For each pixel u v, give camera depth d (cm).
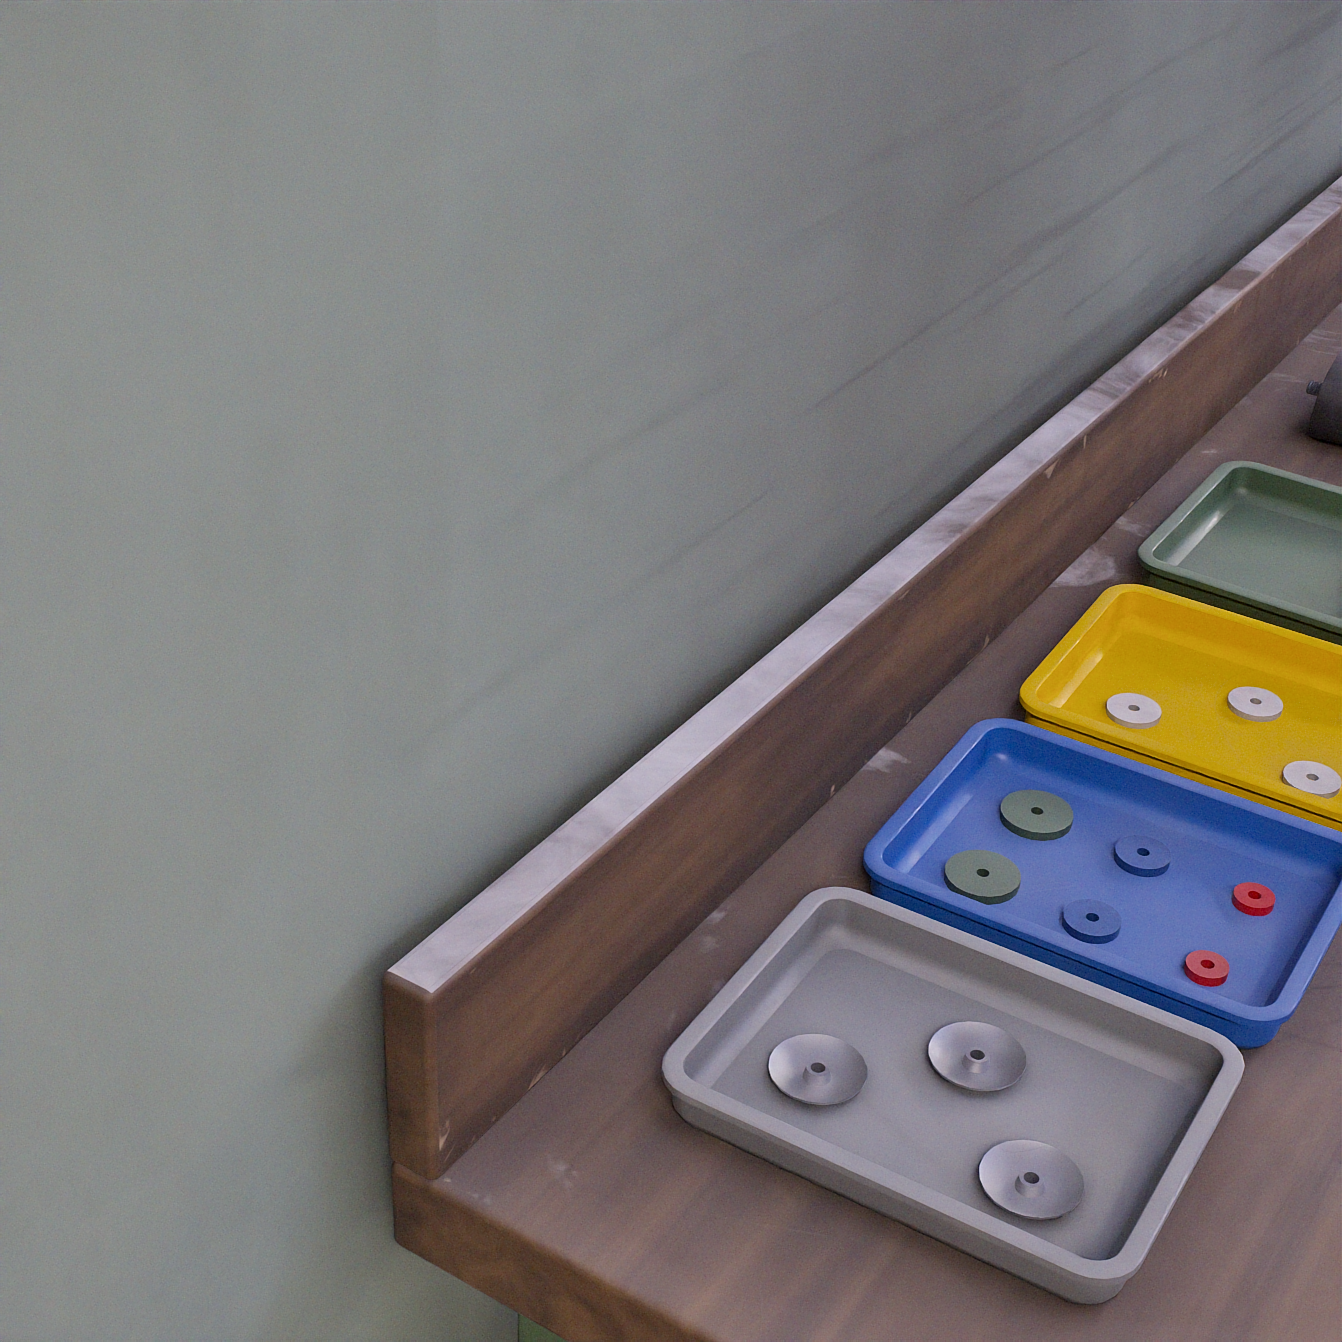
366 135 52.3
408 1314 75.8
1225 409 118.4
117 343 47.4
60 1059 54.1
